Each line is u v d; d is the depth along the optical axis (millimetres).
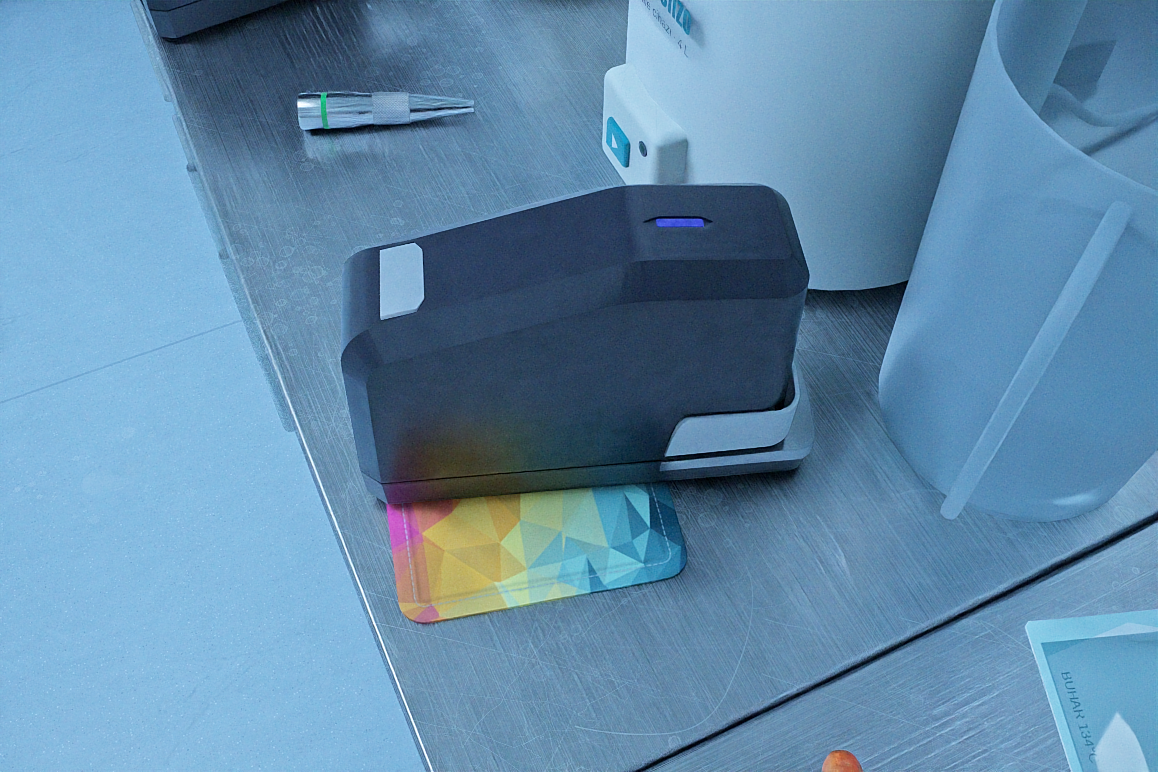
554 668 453
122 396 1612
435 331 405
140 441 1569
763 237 408
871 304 564
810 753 434
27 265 1754
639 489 499
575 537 485
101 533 1485
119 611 1422
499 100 648
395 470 462
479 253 414
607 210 411
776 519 493
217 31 683
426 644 458
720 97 480
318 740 1331
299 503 1515
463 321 404
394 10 696
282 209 597
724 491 501
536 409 440
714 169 513
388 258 423
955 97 453
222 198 601
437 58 669
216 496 1520
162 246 1779
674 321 408
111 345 1665
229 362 1649
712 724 441
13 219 1810
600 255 400
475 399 431
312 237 586
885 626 465
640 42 516
